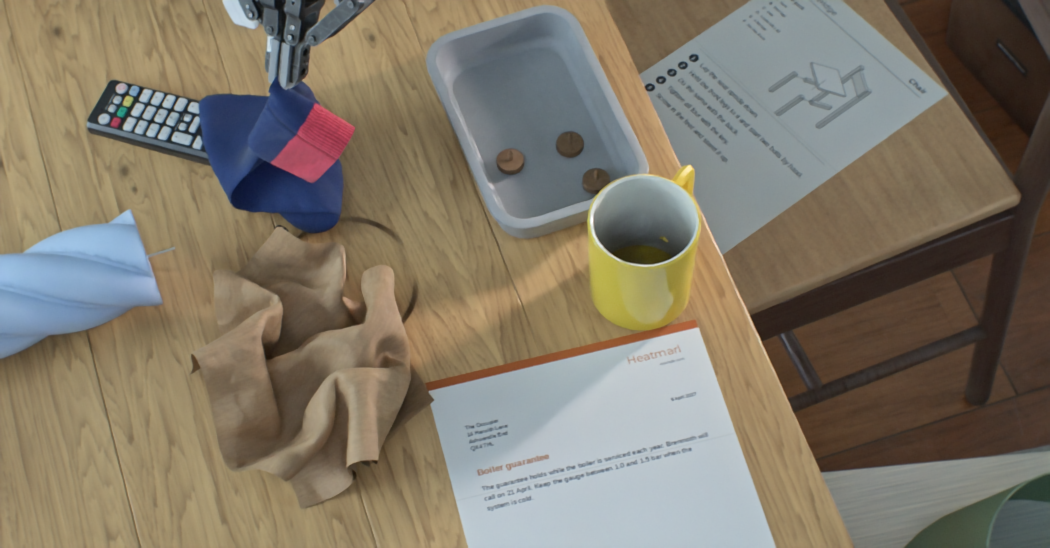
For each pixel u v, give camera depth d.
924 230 1.855
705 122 1.925
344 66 1.620
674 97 1.942
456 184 1.556
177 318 1.500
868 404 2.286
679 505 1.407
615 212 1.467
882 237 1.852
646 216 1.481
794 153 1.904
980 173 1.887
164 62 1.627
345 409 1.403
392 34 1.636
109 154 1.581
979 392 2.250
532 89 1.599
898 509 1.728
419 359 1.475
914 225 1.858
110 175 1.570
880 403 2.286
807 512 1.402
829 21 1.986
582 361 1.470
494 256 1.521
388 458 1.433
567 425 1.442
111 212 1.551
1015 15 2.350
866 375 2.105
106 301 1.451
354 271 1.517
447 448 1.435
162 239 1.537
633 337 1.479
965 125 1.916
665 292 1.435
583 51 1.578
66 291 1.440
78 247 1.453
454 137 1.580
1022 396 2.285
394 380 1.407
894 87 1.941
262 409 1.415
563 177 1.553
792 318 1.904
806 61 1.961
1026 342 2.322
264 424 1.421
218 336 1.490
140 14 1.654
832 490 1.739
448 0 1.653
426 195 1.552
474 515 1.407
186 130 1.568
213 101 1.563
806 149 1.906
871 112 1.926
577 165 1.559
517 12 1.600
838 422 2.274
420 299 1.502
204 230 1.540
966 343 2.128
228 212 1.548
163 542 1.404
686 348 1.473
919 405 2.283
